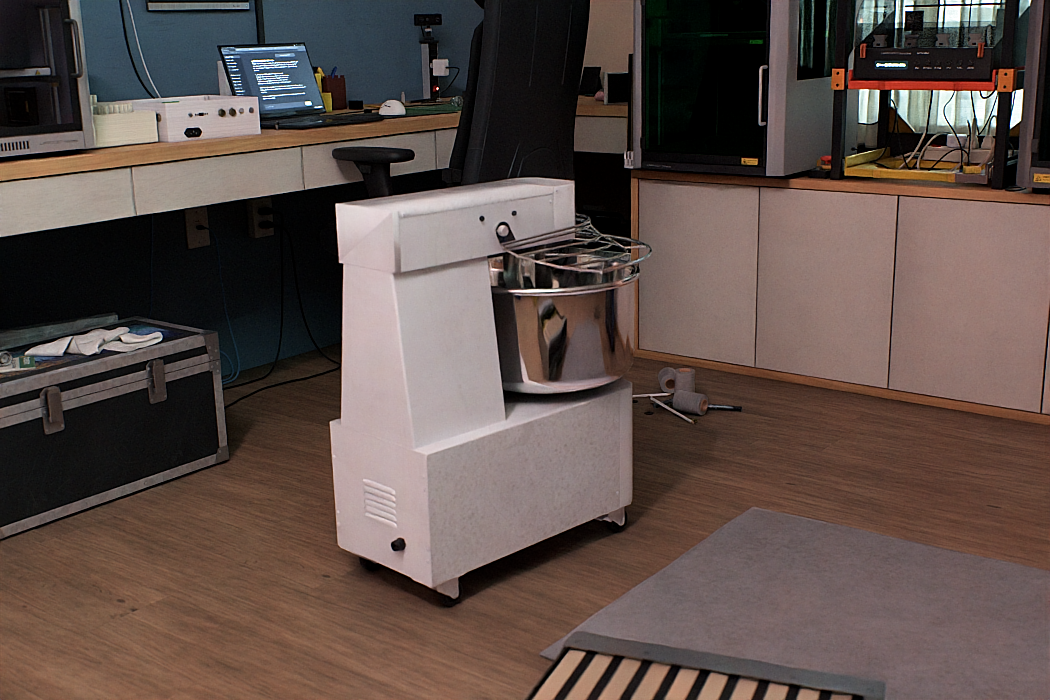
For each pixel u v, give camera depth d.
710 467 3.002
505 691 2.019
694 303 3.828
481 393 2.313
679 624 2.219
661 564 2.475
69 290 3.436
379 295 2.191
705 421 3.345
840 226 3.482
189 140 2.991
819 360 3.611
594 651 1.785
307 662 2.127
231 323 3.895
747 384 3.672
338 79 3.944
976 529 2.605
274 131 3.198
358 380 2.286
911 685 1.999
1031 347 3.232
